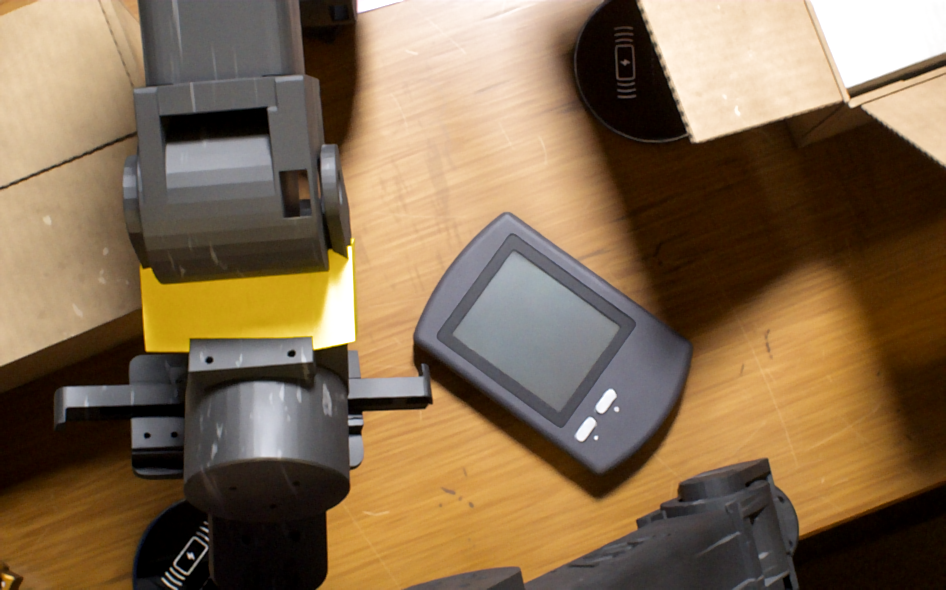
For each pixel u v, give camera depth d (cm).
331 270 52.4
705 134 71.4
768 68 74.5
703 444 87.3
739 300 87.9
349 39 89.1
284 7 48.7
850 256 88.1
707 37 73.0
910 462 87.2
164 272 50.1
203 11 48.4
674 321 87.8
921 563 142.7
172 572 86.0
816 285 88.0
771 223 88.2
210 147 49.0
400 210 88.3
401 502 87.1
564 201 88.4
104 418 64.7
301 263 50.2
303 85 48.2
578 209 88.3
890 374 87.6
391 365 87.6
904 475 87.1
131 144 77.6
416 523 87.0
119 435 87.4
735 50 73.7
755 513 74.0
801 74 75.5
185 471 52.5
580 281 85.6
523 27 89.1
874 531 160.2
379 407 67.6
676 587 64.8
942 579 142.5
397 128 88.7
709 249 88.1
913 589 142.5
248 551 58.2
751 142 88.6
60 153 77.5
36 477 87.2
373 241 88.2
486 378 85.2
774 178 88.4
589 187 88.4
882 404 87.5
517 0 89.2
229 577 57.9
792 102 74.7
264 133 49.2
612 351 85.4
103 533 86.9
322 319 52.4
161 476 64.7
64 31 78.0
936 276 88.0
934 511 160.4
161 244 49.1
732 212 88.3
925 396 87.5
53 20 78.0
